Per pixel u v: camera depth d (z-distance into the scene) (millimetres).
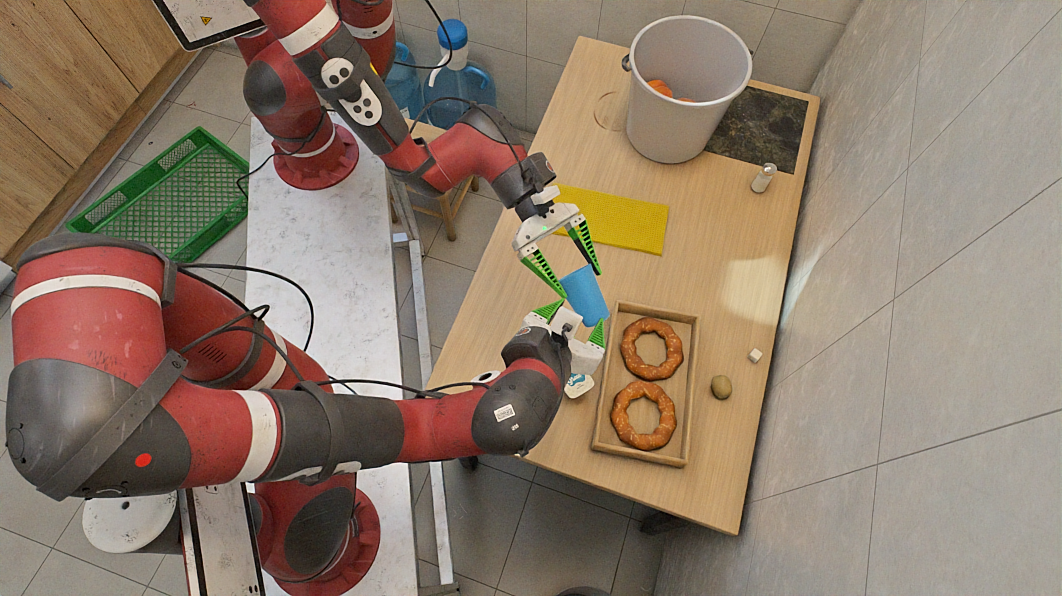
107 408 446
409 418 747
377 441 678
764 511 1094
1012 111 720
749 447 1226
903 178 961
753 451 1264
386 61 1177
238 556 682
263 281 1336
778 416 1180
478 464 1928
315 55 834
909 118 1016
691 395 1219
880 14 1377
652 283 1381
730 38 1387
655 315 1325
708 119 1359
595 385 1277
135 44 2277
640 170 1516
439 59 2301
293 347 847
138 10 2247
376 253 1370
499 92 2349
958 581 559
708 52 1452
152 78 2394
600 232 1432
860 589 712
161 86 2524
